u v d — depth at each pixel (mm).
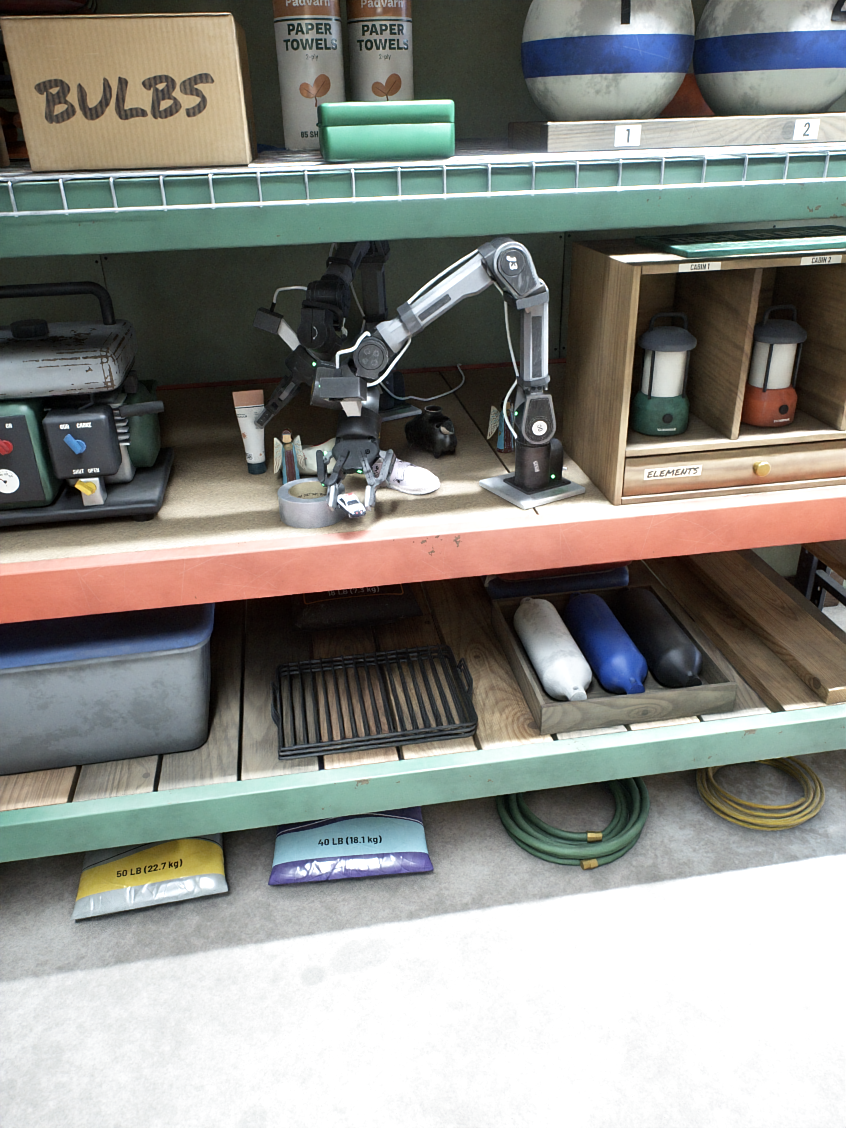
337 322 1653
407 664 2031
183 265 2251
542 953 1857
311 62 1608
